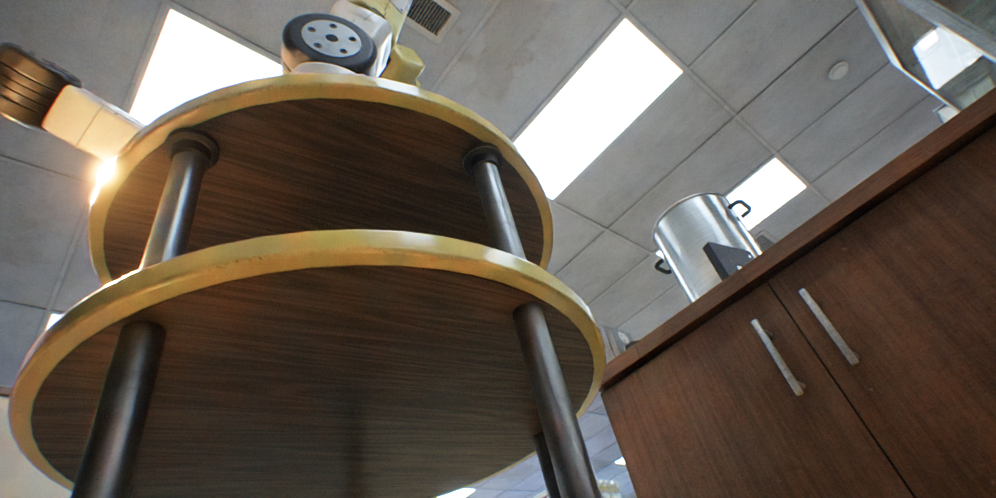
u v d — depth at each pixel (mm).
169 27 2418
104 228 583
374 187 624
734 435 921
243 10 2441
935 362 745
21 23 2285
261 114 526
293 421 540
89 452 322
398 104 553
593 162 3613
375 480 701
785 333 909
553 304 489
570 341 545
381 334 463
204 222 607
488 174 590
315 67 638
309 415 538
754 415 906
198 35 2470
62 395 427
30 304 3447
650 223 4246
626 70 3129
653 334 1084
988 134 778
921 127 4114
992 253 734
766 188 4233
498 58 2901
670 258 1454
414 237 408
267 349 442
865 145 4130
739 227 1384
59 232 3095
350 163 592
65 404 437
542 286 465
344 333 450
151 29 2416
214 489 615
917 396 748
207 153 526
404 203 653
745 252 1175
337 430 575
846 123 3892
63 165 2800
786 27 3167
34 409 433
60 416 447
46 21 2300
